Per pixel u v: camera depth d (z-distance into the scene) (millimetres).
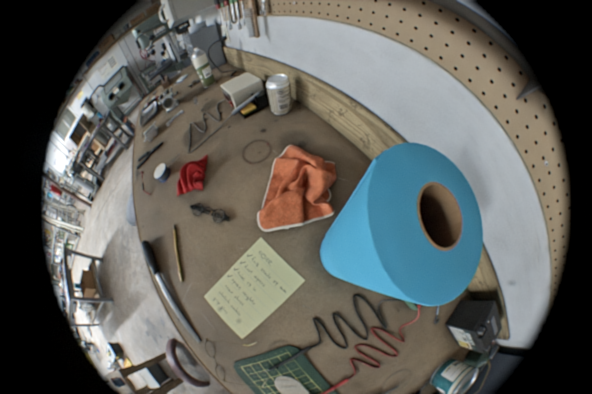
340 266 165
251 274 312
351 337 267
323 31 222
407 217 80
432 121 209
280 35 306
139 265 1077
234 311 283
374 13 112
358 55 225
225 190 374
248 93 446
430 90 171
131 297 929
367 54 209
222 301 289
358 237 94
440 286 66
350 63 256
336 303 295
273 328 275
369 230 78
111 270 985
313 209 350
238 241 335
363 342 261
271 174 385
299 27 246
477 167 172
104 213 1251
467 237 75
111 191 1383
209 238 335
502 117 76
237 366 231
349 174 390
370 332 269
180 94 569
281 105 416
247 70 574
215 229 342
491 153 133
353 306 292
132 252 1115
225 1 194
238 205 362
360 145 401
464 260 70
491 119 103
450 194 85
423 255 72
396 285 68
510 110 57
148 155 416
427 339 246
